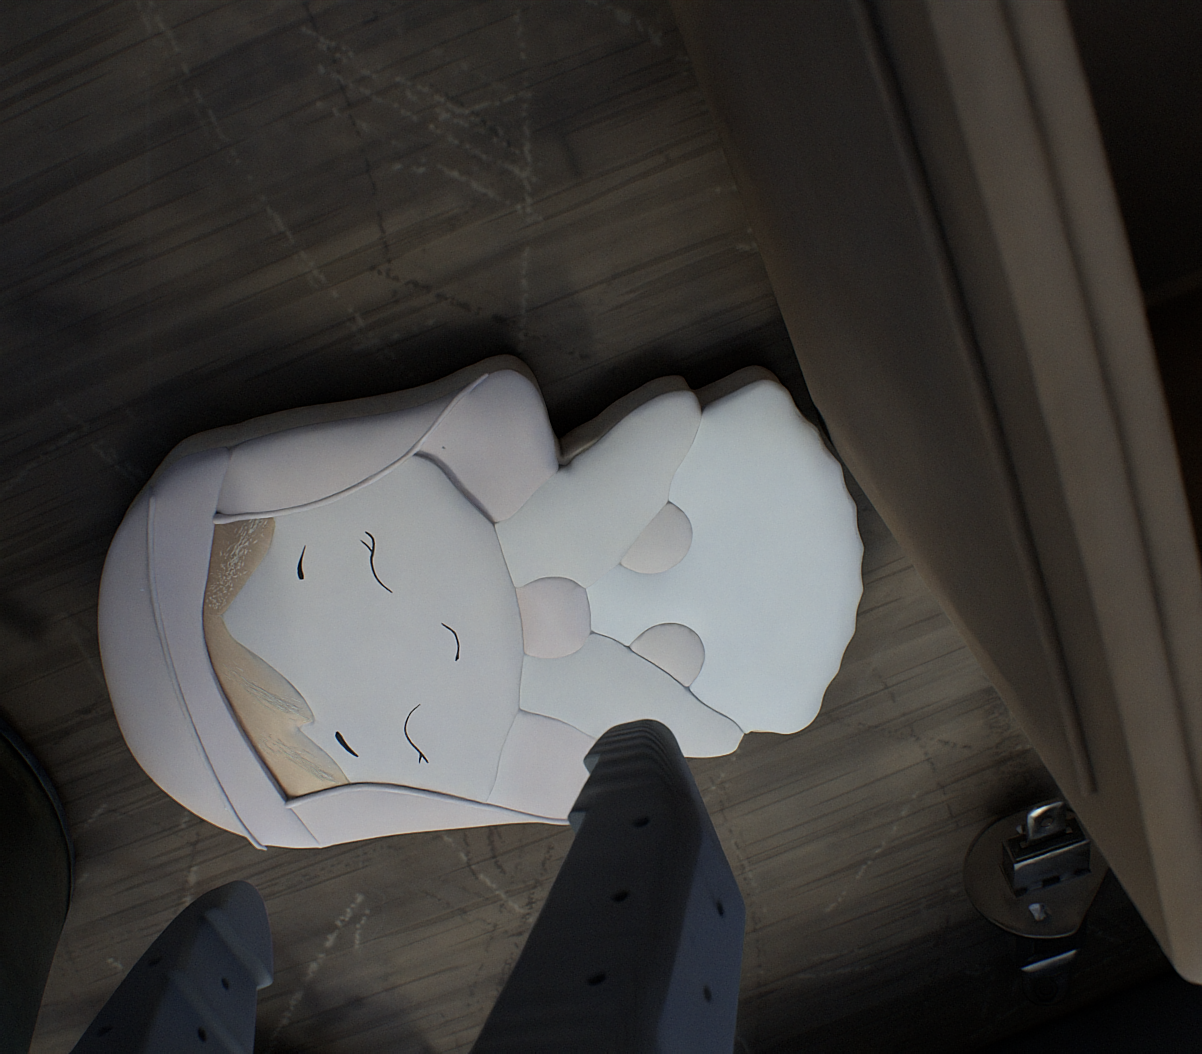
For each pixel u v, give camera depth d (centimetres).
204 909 15.7
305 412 19.0
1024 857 21.7
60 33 17.2
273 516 18.8
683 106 18.4
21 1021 18.1
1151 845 9.9
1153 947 25.0
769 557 19.8
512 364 18.9
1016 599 10.8
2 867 18.7
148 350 18.9
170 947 15.2
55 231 18.1
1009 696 13.5
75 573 20.0
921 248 9.4
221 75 17.6
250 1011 15.7
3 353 18.7
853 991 24.5
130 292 18.6
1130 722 9.4
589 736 20.7
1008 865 22.1
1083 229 8.1
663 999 11.6
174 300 18.7
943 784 23.0
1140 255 19.4
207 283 18.6
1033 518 9.9
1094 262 8.2
